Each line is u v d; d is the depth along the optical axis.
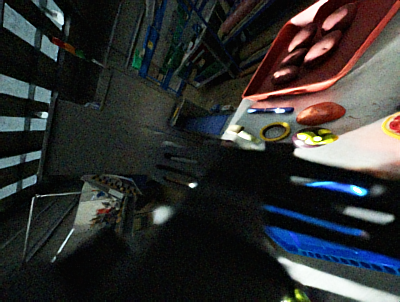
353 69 0.192
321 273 0.158
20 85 4.561
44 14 4.290
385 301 0.120
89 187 7.620
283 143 0.073
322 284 0.155
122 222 1.537
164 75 3.876
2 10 3.352
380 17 0.183
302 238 0.181
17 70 4.285
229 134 0.399
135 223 4.169
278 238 0.202
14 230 5.273
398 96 0.150
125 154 1.173
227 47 1.448
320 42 0.206
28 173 6.337
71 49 0.719
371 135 0.158
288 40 0.307
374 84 0.169
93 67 7.338
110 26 6.969
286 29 0.291
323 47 0.203
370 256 0.130
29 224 3.692
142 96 1.024
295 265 0.180
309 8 0.246
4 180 5.327
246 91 0.332
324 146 0.194
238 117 0.387
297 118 0.228
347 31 0.212
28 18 4.041
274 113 0.285
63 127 0.834
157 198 2.902
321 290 0.154
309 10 0.249
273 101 0.297
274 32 1.001
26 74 4.588
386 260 0.121
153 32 2.646
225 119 0.981
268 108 0.287
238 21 0.972
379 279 0.126
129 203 1.968
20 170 5.767
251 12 0.874
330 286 0.150
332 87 0.208
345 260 0.141
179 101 1.235
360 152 0.162
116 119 0.990
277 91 0.248
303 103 0.239
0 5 3.305
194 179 0.066
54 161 0.891
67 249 5.127
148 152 0.075
